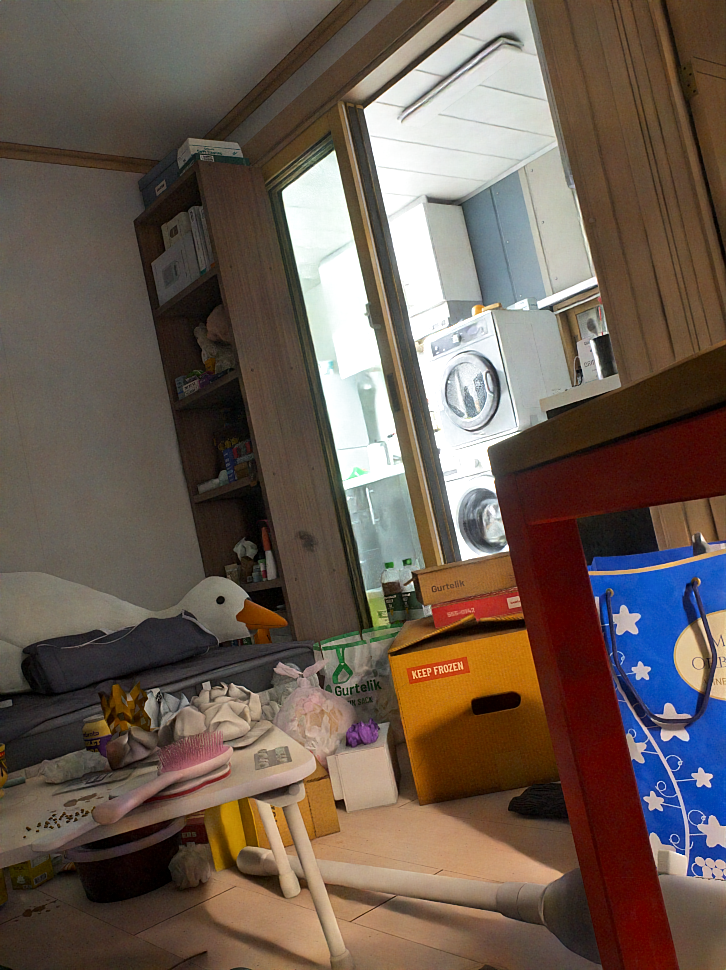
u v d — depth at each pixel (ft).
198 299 11.945
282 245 11.744
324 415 11.983
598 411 1.069
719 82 7.926
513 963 3.441
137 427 12.024
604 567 4.067
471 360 14.086
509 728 5.585
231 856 5.256
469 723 5.615
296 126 11.068
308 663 8.498
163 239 12.620
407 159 14.549
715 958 2.741
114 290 12.175
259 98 11.509
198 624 8.896
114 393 11.907
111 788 3.816
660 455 0.960
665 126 7.520
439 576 6.538
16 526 10.815
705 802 3.401
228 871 5.182
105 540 11.470
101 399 11.778
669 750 3.484
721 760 3.340
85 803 3.640
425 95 12.508
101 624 9.607
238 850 5.276
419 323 16.681
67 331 11.656
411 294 16.644
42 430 11.220
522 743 5.573
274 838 4.580
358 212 10.485
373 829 5.375
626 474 1.042
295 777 3.470
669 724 3.471
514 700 7.210
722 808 3.358
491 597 6.284
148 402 12.190
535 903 3.389
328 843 5.295
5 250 11.339
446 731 5.630
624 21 7.580
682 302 7.479
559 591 1.388
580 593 1.394
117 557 11.529
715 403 0.846
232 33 10.163
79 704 7.316
